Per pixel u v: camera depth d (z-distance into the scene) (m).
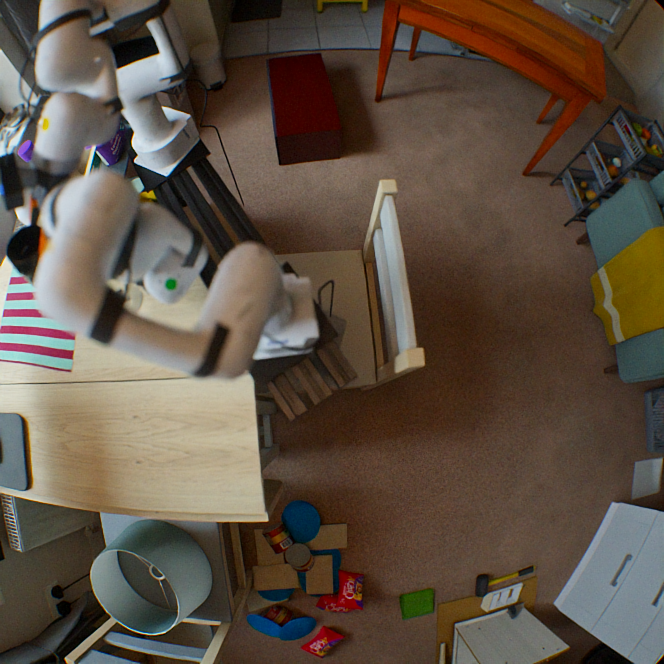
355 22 1.964
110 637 0.668
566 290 1.547
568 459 1.381
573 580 1.214
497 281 1.552
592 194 1.514
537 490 1.356
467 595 1.260
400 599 1.261
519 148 1.723
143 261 0.476
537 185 1.670
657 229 0.978
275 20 1.973
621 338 1.245
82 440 0.687
